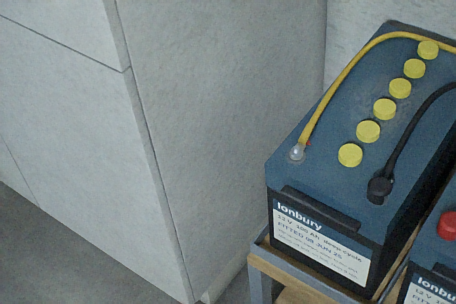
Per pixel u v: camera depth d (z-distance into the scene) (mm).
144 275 1204
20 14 760
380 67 881
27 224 1428
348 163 769
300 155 781
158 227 971
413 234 933
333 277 886
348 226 742
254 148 1092
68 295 1302
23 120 1025
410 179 754
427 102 816
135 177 889
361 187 753
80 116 862
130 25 675
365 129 795
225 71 891
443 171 924
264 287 993
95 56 714
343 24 1097
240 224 1192
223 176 1037
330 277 892
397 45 907
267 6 909
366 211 731
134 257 1163
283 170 780
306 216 815
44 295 1307
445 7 937
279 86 1066
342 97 850
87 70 751
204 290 1187
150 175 851
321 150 795
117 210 1037
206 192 1010
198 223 1036
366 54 901
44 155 1081
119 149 856
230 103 946
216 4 797
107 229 1147
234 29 861
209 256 1135
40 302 1297
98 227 1174
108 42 674
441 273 690
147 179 867
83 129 887
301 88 1150
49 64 808
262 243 948
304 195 776
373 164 773
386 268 861
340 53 1152
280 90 1077
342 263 841
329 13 1099
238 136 1018
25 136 1076
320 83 1219
